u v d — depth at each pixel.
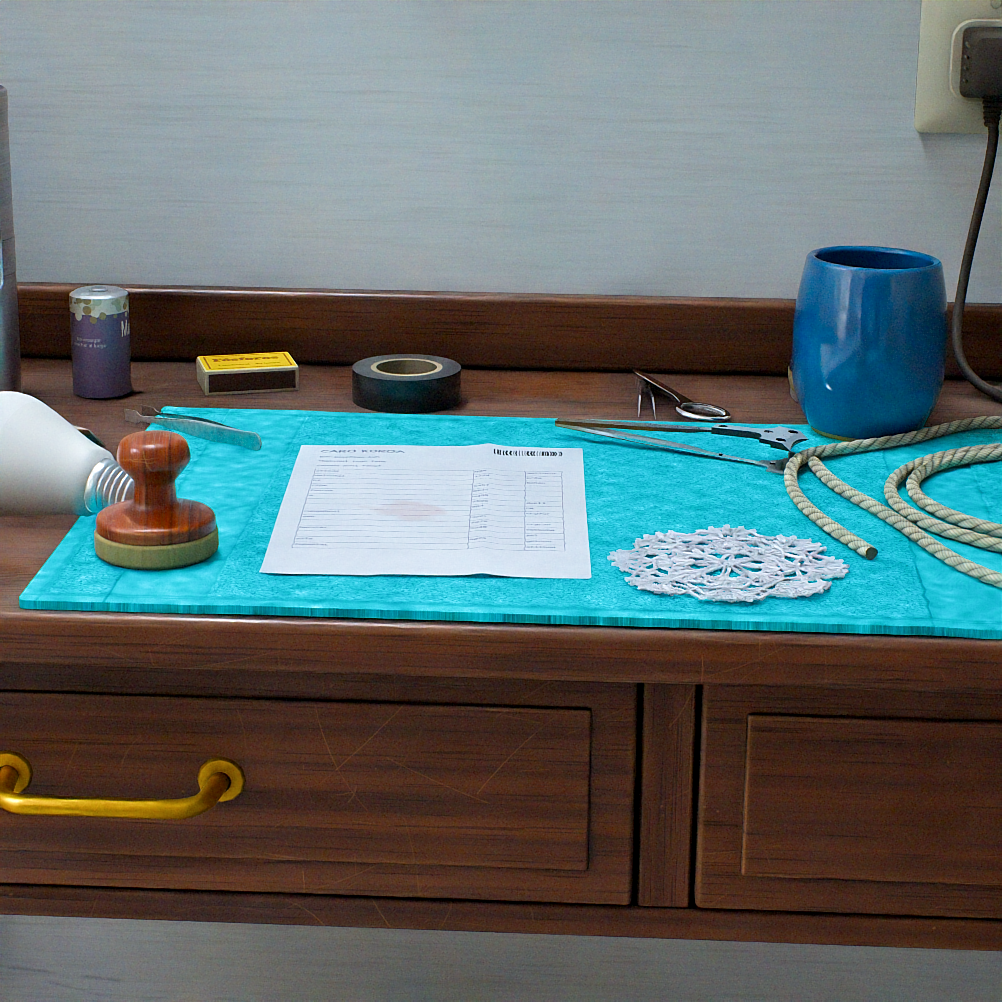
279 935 1.615
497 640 1.040
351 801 1.092
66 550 1.120
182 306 1.463
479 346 1.459
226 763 1.088
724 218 1.455
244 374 1.402
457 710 1.076
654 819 1.092
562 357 1.458
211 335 1.467
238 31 1.440
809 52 1.424
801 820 1.081
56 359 1.479
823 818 1.080
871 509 1.177
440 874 1.103
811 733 1.069
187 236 1.479
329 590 1.069
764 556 1.112
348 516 1.169
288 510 1.177
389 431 1.315
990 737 1.064
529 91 1.440
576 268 1.470
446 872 1.102
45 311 1.469
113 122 1.461
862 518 1.175
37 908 1.125
